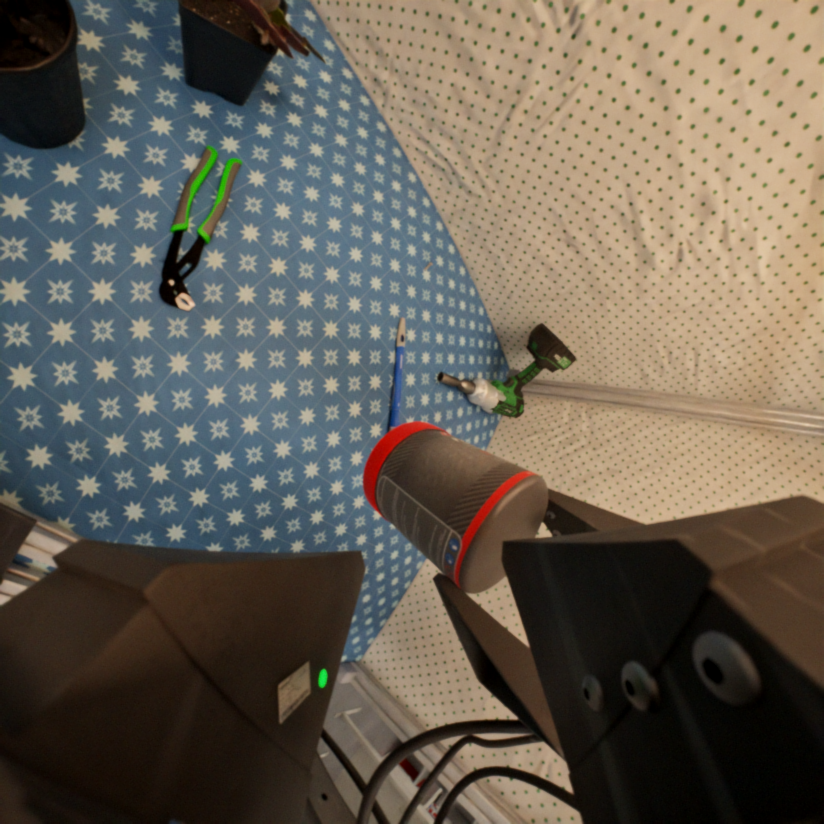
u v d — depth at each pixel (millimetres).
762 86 111
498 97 275
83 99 120
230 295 290
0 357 128
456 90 290
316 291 371
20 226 120
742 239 228
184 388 269
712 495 376
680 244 296
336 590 72
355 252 403
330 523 445
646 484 479
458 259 586
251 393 330
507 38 202
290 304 348
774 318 259
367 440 479
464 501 120
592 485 554
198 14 108
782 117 117
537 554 61
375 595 549
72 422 182
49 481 167
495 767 116
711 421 449
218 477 309
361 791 146
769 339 284
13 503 141
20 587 128
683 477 434
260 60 166
